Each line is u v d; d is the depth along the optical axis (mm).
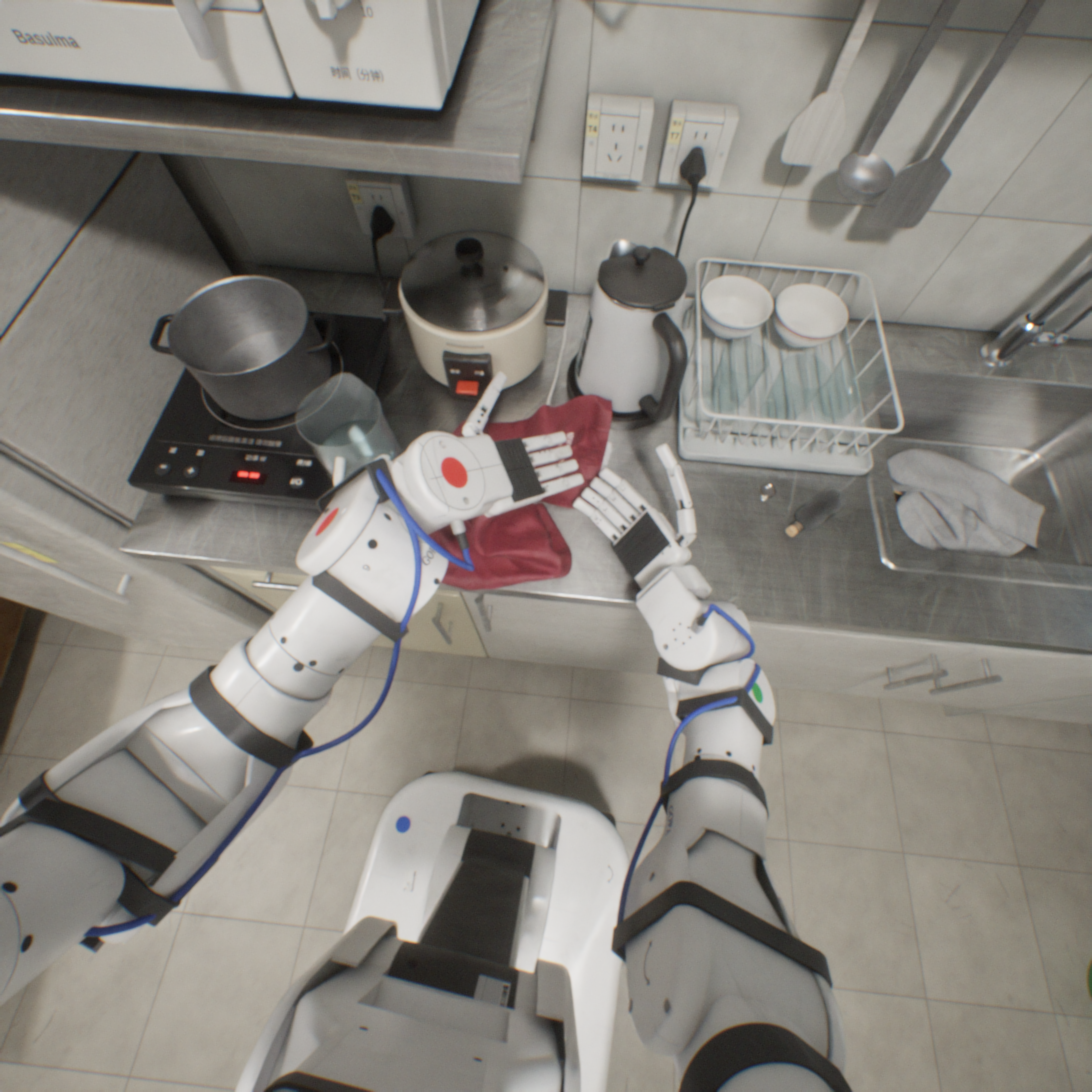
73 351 670
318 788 1370
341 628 407
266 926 1244
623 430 836
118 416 746
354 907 956
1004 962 1250
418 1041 321
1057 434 994
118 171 708
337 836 1326
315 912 1258
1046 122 659
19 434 615
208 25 351
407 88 373
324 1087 240
